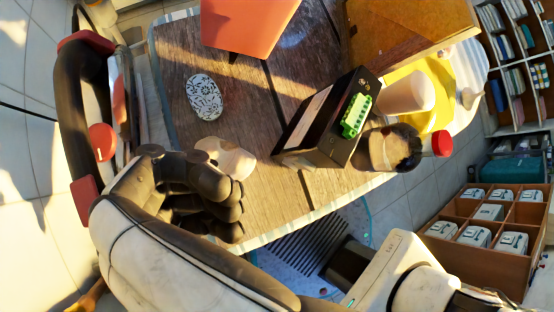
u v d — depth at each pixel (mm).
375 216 1420
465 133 1894
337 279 878
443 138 207
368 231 1086
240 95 299
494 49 1607
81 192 135
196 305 53
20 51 213
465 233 1180
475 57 560
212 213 180
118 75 215
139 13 1019
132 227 68
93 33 168
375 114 366
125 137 218
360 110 181
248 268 66
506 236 895
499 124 2088
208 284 57
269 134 309
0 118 163
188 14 284
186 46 279
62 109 130
